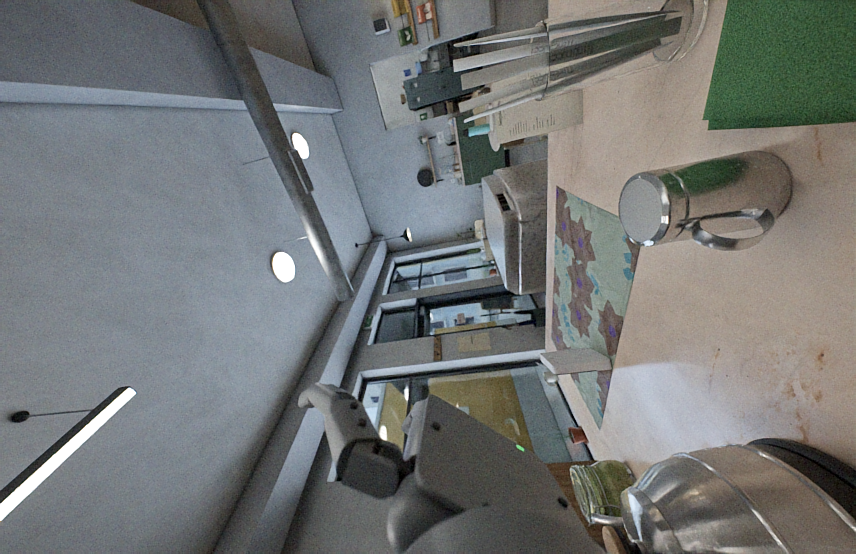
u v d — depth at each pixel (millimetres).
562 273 689
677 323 332
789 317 211
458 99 6143
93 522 1211
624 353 465
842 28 149
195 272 1920
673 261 322
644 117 326
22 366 1095
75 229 1331
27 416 1052
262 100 2214
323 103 4084
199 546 1624
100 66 1333
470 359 3176
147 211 1675
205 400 1830
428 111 6508
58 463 825
